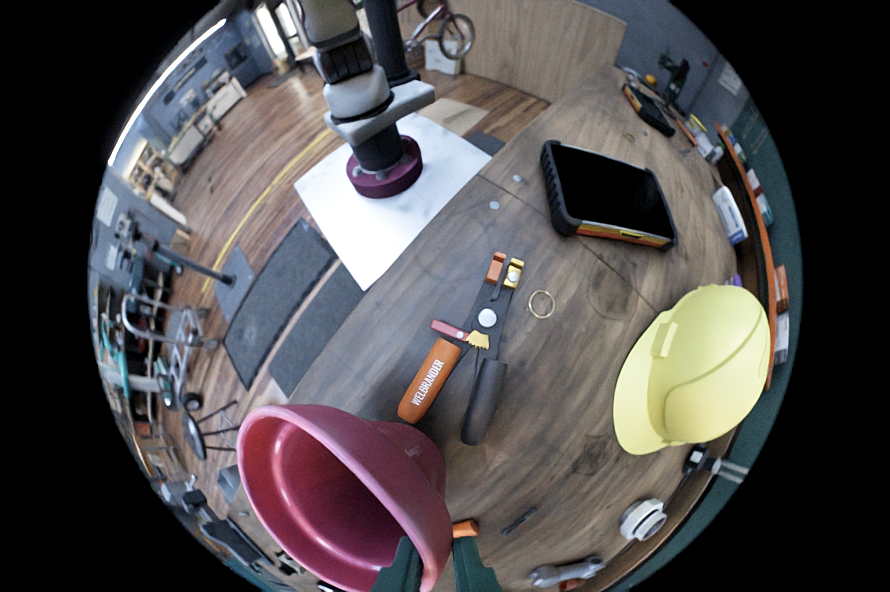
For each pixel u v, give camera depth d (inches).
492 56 57.98
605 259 9.36
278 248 51.47
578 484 6.36
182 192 79.37
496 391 7.40
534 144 11.59
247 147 72.85
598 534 4.59
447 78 71.50
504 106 63.05
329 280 47.83
